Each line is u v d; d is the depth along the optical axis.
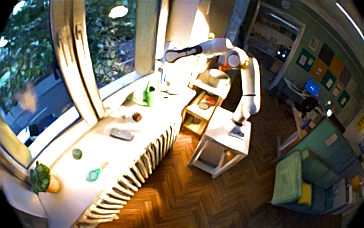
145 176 1.020
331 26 1.017
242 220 0.967
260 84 3.780
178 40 0.878
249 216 1.000
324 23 1.171
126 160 0.583
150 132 0.746
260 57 5.817
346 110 1.753
